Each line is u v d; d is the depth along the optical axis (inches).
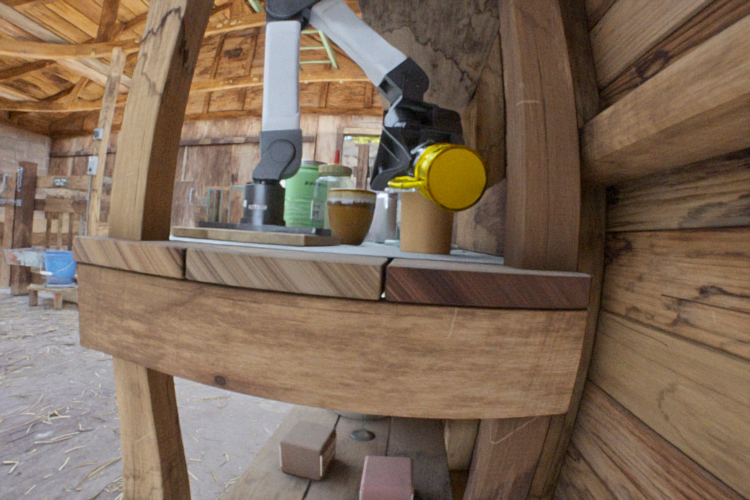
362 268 11.07
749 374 7.43
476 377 11.08
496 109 39.03
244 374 11.71
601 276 16.01
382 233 45.07
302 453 27.99
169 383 14.78
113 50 96.08
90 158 94.53
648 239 12.14
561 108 11.69
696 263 9.09
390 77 21.93
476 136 39.23
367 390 11.36
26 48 99.92
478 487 12.01
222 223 20.52
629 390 11.92
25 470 31.91
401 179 16.85
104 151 98.23
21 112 182.24
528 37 11.77
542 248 11.77
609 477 11.82
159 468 13.11
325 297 11.54
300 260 11.24
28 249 100.96
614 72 14.05
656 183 11.54
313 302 11.51
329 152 184.98
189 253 11.55
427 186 14.84
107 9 100.68
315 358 11.50
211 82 142.47
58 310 87.92
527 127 11.81
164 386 14.32
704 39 9.12
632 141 8.64
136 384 13.08
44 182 102.22
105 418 41.19
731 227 8.03
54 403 42.92
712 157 8.63
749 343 7.43
